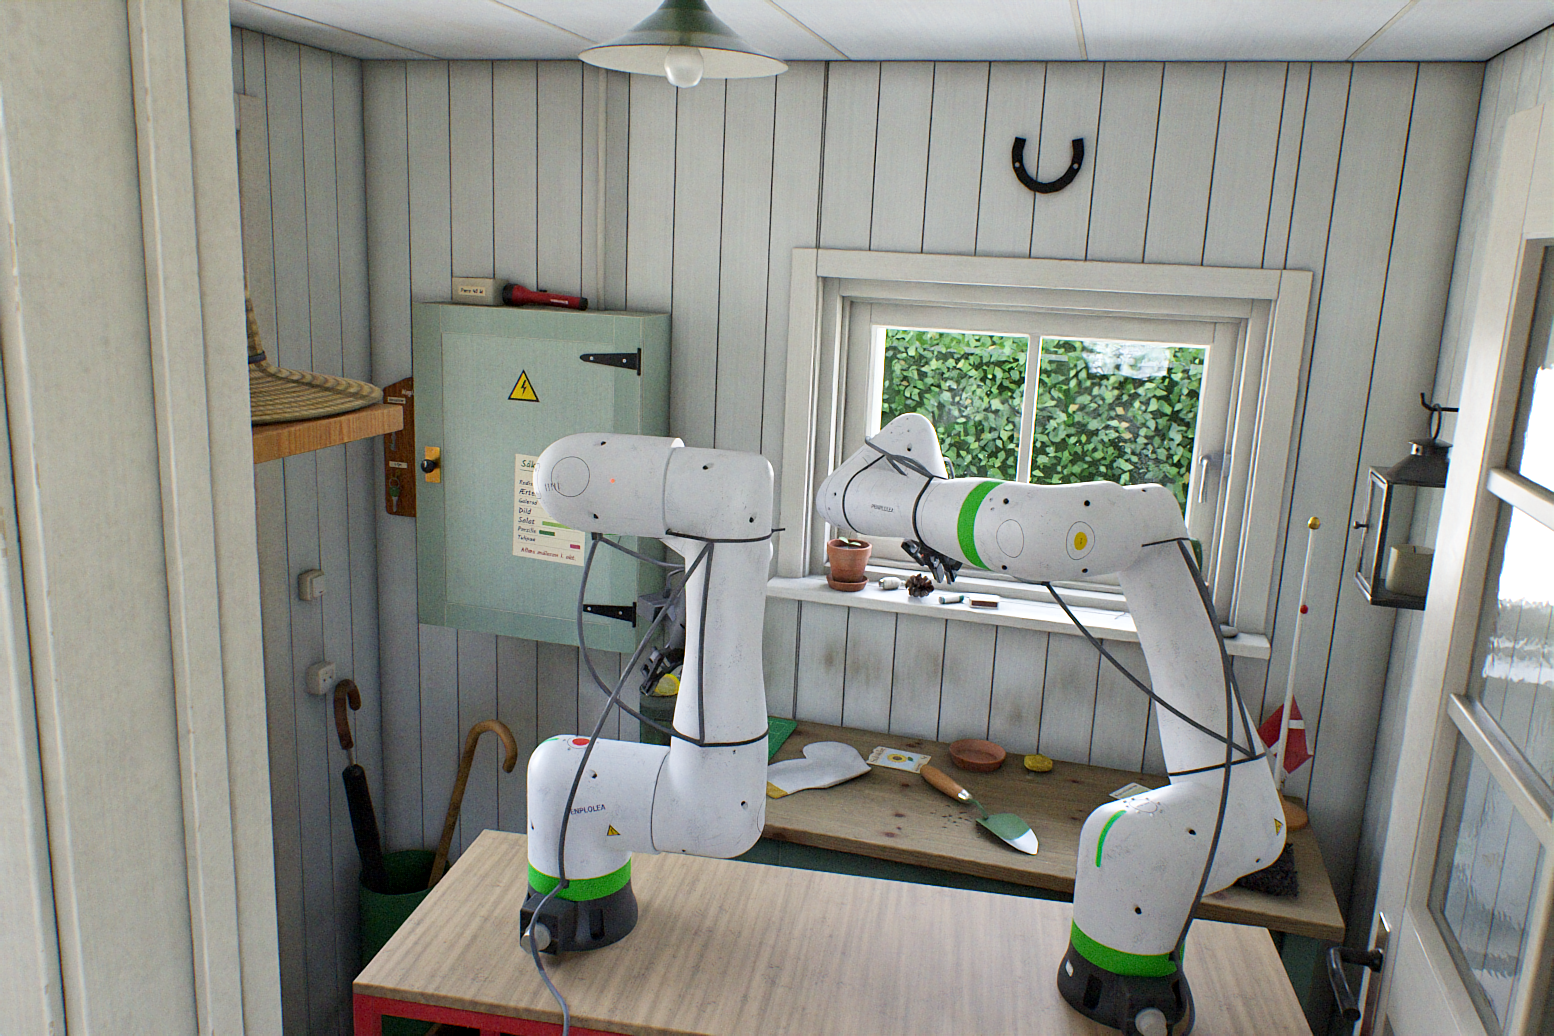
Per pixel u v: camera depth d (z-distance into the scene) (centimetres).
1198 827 140.9
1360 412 196.0
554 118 225.3
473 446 226.9
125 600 58.2
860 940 155.7
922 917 161.8
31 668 54.6
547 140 226.5
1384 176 188.4
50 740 55.4
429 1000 141.2
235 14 189.0
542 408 221.2
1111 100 197.4
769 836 191.7
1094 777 213.7
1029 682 220.7
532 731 253.5
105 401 55.9
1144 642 157.8
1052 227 203.9
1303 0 145.5
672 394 229.5
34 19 50.3
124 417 57.0
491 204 232.4
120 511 57.4
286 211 217.6
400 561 254.4
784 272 218.6
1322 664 205.5
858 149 210.5
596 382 217.1
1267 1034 140.3
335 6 178.5
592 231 227.6
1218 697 151.5
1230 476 206.8
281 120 213.9
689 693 144.6
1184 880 138.0
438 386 226.3
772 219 217.3
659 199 222.6
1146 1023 134.0
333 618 243.4
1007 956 153.6
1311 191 191.7
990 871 182.2
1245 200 194.7
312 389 90.9
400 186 237.1
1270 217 194.1
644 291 227.0
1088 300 207.6
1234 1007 145.2
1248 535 203.7
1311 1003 217.6
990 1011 142.3
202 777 63.2
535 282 233.0
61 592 54.6
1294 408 197.8
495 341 221.3
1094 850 140.1
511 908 159.5
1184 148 195.7
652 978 145.8
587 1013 138.7
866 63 207.3
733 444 228.0
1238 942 159.1
